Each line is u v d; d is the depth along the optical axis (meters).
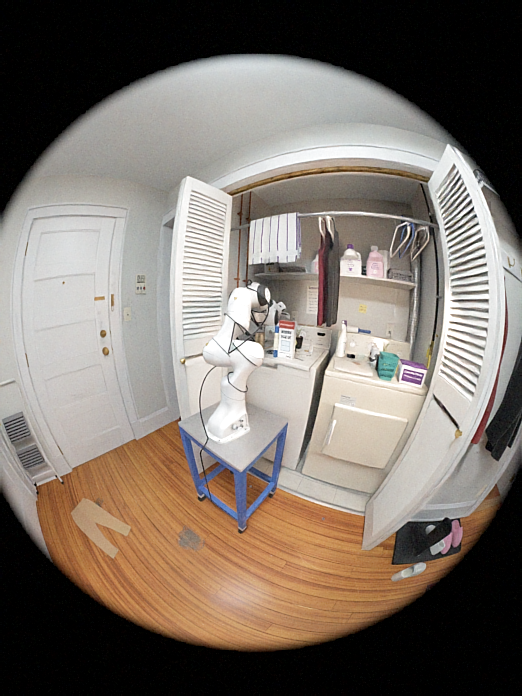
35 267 0.392
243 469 0.544
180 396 0.972
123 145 0.351
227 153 0.755
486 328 0.187
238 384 0.684
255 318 1.178
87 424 0.950
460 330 0.340
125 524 0.554
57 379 0.718
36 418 0.489
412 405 0.685
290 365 1.057
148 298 1.368
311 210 1.416
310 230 1.489
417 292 0.998
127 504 0.714
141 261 1.211
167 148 0.570
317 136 0.445
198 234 0.837
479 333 0.223
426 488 0.312
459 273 0.305
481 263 0.152
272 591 0.323
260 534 0.715
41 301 0.524
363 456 0.857
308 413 1.067
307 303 1.696
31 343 0.485
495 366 0.145
